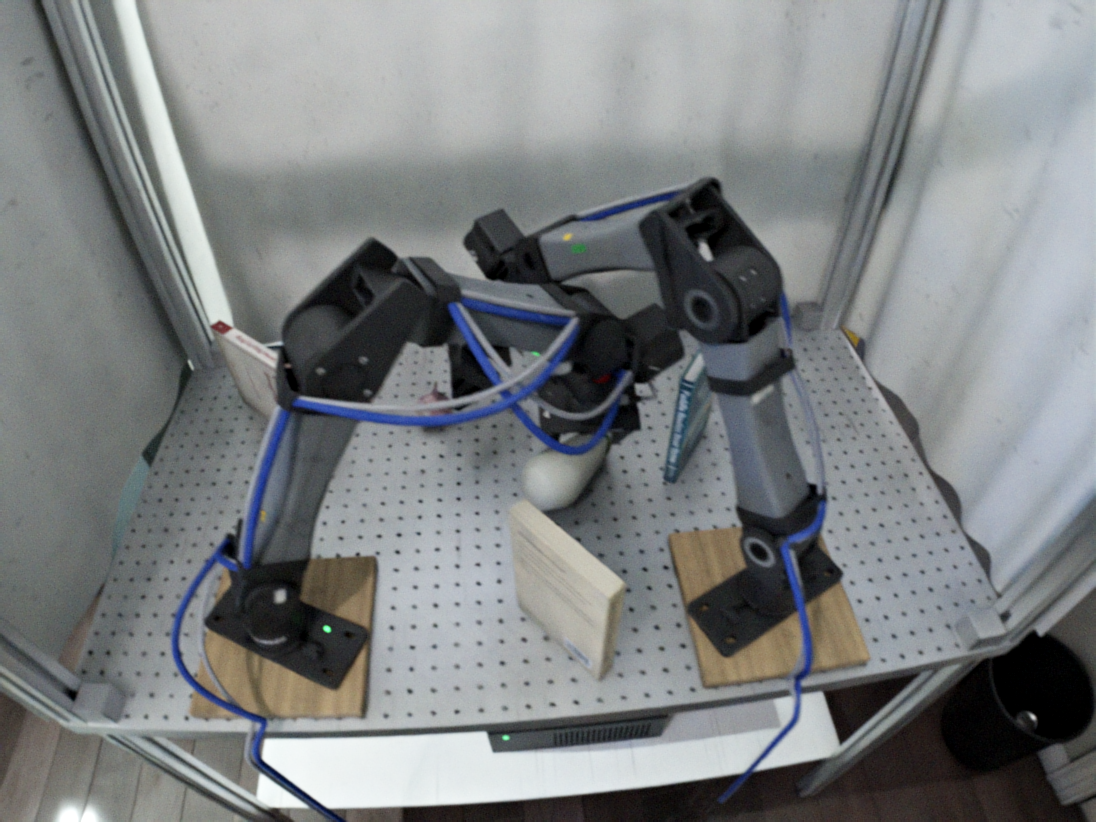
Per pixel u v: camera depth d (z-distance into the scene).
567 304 0.580
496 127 0.856
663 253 0.528
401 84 0.804
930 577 0.747
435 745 1.143
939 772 1.268
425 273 0.494
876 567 0.761
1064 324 0.621
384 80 0.796
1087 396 0.590
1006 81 0.652
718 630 0.681
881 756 1.306
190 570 0.755
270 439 0.479
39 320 0.673
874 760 1.301
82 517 0.714
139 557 0.765
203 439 0.916
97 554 0.728
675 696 0.653
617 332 0.618
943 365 0.864
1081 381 0.591
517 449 0.905
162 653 0.677
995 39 0.646
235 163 0.847
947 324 0.846
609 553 0.783
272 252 0.958
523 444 0.912
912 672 0.685
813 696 1.202
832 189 0.962
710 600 0.707
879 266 1.000
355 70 0.782
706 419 0.906
